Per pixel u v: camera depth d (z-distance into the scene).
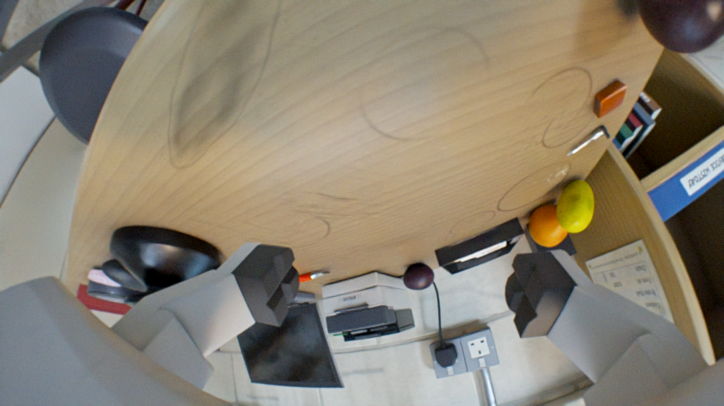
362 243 0.275
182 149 0.103
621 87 0.101
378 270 0.422
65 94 0.181
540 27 0.077
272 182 0.146
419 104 0.114
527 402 0.329
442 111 0.120
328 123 0.115
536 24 0.076
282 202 0.168
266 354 0.528
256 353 0.540
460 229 0.310
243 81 0.084
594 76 0.103
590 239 0.319
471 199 0.230
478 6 0.070
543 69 0.099
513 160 0.179
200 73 0.074
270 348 0.527
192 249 0.179
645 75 0.099
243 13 0.061
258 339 0.545
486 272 0.507
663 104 0.248
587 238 0.330
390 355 0.524
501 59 0.093
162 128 0.089
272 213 0.178
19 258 0.238
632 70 0.096
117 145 0.085
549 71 0.100
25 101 0.291
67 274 0.228
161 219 0.153
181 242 0.171
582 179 0.266
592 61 0.093
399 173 0.165
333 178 0.155
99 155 0.085
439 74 0.099
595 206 0.282
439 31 0.080
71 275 0.235
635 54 0.084
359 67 0.091
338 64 0.088
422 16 0.074
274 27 0.068
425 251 0.371
